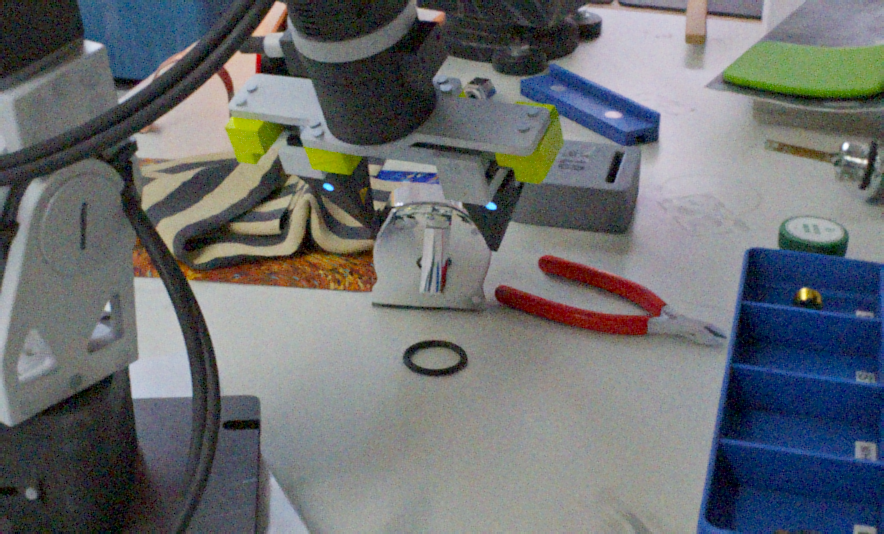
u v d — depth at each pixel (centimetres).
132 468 54.9
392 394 65.5
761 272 74.7
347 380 66.6
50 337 47.6
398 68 61.3
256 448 56.8
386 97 61.8
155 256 47.4
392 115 62.6
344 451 61.2
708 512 56.1
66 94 45.5
